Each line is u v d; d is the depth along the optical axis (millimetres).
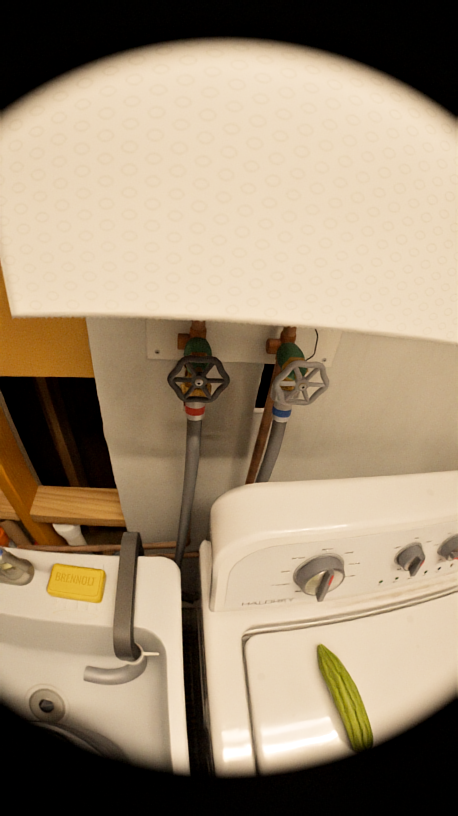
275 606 454
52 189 113
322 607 460
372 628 431
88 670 547
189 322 398
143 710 524
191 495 497
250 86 93
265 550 391
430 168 114
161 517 711
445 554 438
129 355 429
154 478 612
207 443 558
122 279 145
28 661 553
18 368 518
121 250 136
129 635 409
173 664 411
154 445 551
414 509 419
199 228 133
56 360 517
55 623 431
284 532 386
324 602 466
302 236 138
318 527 393
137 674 549
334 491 433
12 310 147
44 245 129
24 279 138
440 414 567
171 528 749
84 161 107
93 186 115
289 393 357
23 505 677
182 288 151
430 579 496
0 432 582
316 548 402
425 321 172
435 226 134
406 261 148
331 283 155
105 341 411
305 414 532
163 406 494
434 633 416
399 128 103
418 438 608
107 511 741
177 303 156
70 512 723
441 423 585
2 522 765
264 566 405
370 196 125
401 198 125
